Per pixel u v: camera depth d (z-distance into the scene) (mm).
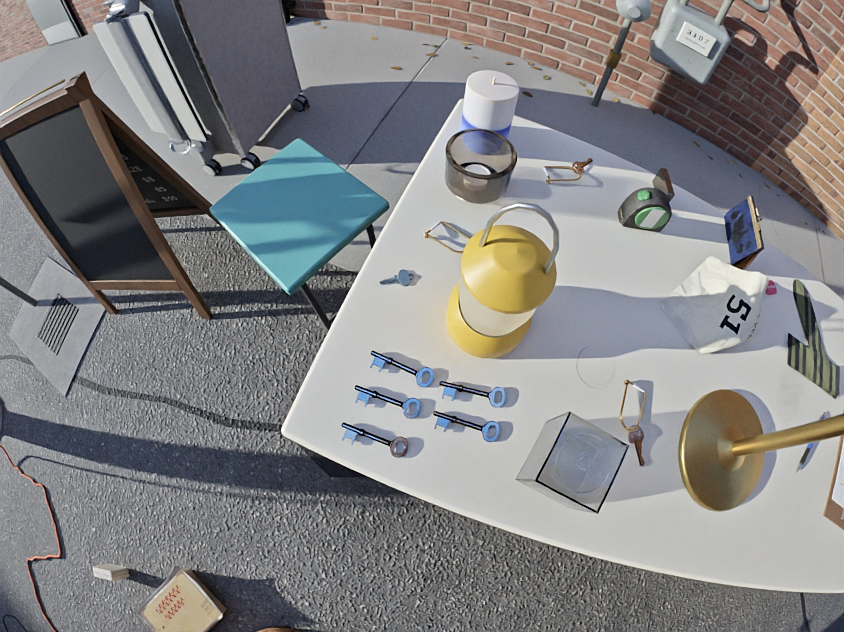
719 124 1527
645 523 410
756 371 475
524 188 563
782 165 1461
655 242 541
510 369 474
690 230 552
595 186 571
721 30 933
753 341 491
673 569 386
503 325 388
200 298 1183
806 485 410
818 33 724
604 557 399
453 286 508
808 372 468
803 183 1447
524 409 458
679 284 518
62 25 2056
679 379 471
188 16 788
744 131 1462
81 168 699
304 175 910
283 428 446
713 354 483
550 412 457
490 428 450
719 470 410
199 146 1329
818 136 1160
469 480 431
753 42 1024
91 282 1092
